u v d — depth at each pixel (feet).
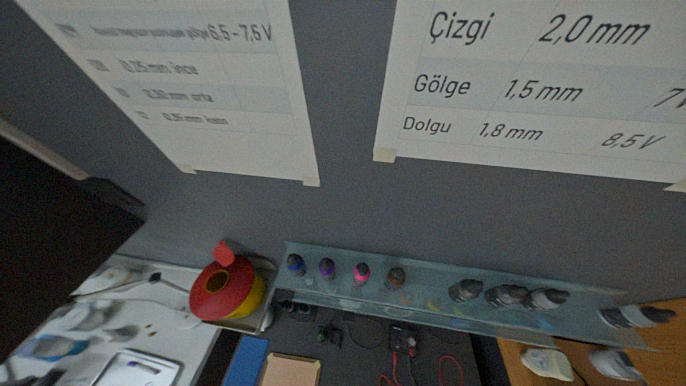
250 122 0.586
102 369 2.042
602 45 0.338
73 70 0.543
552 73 0.379
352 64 0.424
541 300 0.994
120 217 1.300
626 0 0.295
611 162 0.506
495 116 0.460
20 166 0.902
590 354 2.136
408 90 0.445
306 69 0.446
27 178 0.924
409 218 0.870
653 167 0.499
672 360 1.076
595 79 0.376
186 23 0.409
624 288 1.091
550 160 0.529
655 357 1.136
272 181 0.811
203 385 2.258
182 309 2.402
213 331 2.311
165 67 0.492
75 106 0.650
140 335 2.287
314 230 1.127
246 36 0.411
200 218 1.255
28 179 0.927
